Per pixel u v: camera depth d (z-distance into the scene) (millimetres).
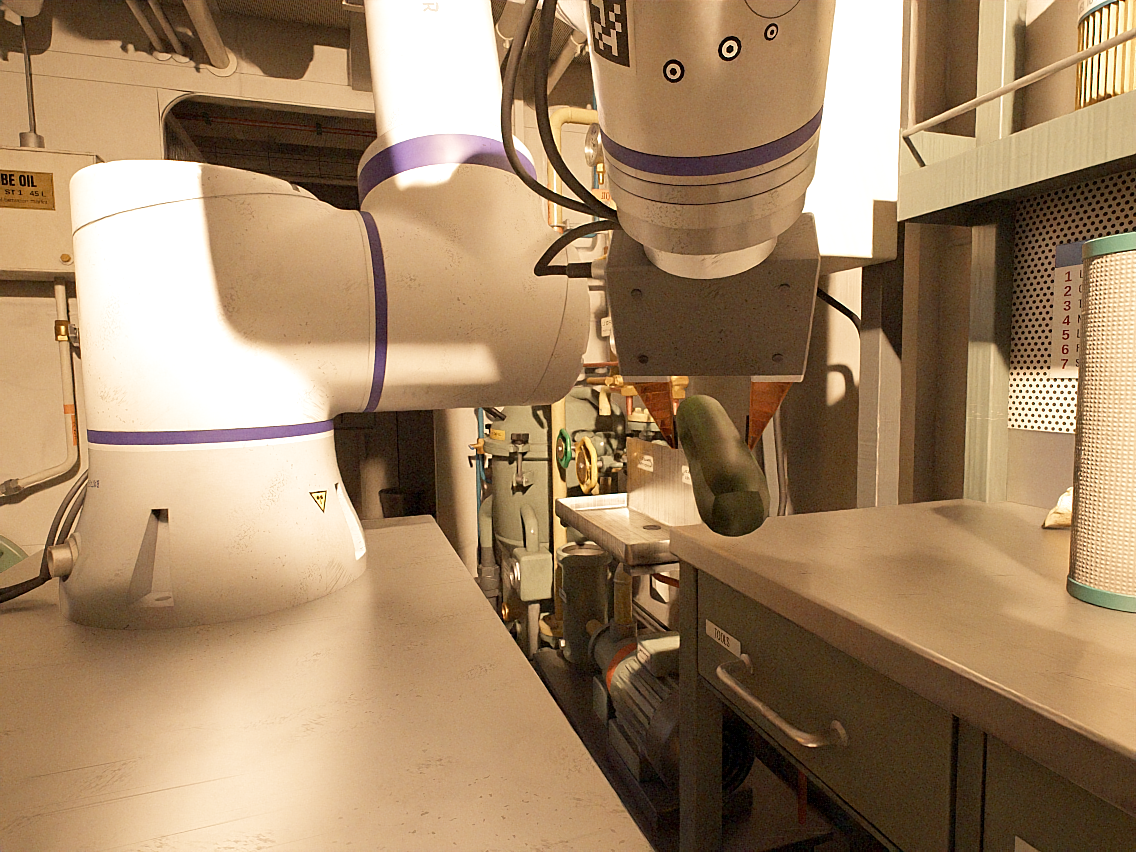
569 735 271
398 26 548
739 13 225
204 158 3139
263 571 415
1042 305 745
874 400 928
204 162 2986
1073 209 709
